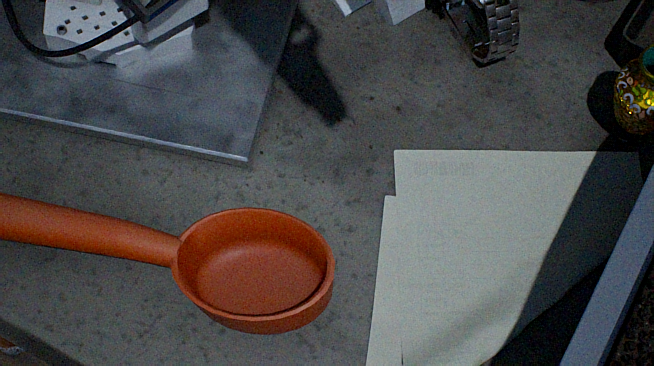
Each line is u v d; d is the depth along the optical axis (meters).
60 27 0.744
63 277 0.696
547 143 0.745
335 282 0.698
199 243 0.683
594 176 0.734
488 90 0.763
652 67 0.716
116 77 0.749
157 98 0.742
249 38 0.765
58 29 0.744
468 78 0.767
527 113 0.756
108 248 0.670
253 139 0.730
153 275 0.698
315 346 0.679
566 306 0.694
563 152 0.742
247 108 0.740
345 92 0.760
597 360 0.551
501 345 0.673
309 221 0.716
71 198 0.720
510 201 0.724
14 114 0.737
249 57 0.758
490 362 0.676
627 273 0.572
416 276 0.699
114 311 0.687
